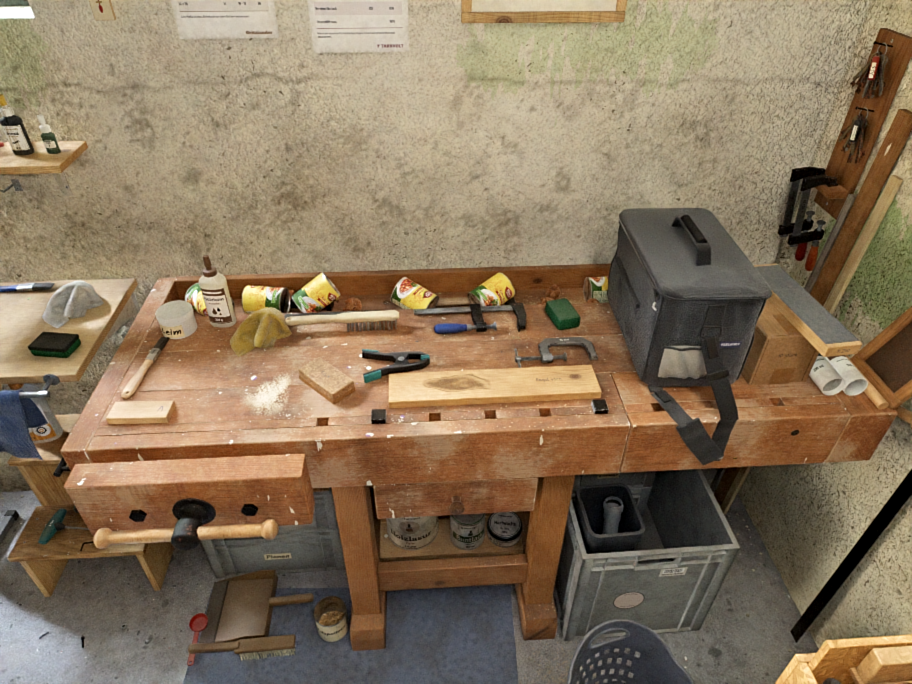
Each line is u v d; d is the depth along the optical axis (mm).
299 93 1445
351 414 1297
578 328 1537
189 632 1804
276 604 1822
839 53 1471
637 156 1591
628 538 1546
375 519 2013
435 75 1440
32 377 1386
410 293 1614
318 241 1679
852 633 1634
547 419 1289
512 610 1864
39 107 1421
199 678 1700
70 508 1876
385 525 1831
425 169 1575
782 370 1356
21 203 1556
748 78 1492
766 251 1797
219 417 1287
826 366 1354
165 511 1201
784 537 1930
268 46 1379
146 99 1428
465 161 1570
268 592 1896
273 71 1411
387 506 1392
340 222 1647
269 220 1632
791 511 1888
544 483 1459
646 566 1591
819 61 1479
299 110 1466
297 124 1486
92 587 1912
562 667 1734
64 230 1607
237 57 1385
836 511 1681
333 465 1290
